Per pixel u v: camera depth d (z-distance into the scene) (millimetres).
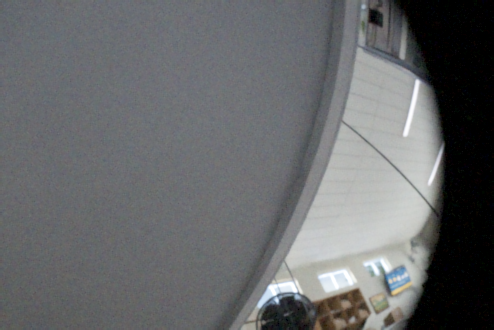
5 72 509
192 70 511
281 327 1326
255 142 584
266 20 454
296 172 623
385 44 899
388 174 3242
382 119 2773
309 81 510
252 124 564
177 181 631
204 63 504
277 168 617
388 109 2689
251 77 514
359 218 3680
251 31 468
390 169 3193
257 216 688
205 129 571
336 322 2921
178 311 886
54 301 846
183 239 718
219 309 896
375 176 3255
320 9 426
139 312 880
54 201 655
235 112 552
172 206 665
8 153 594
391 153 3044
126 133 575
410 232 4115
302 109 543
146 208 666
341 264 4112
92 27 473
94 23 470
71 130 571
